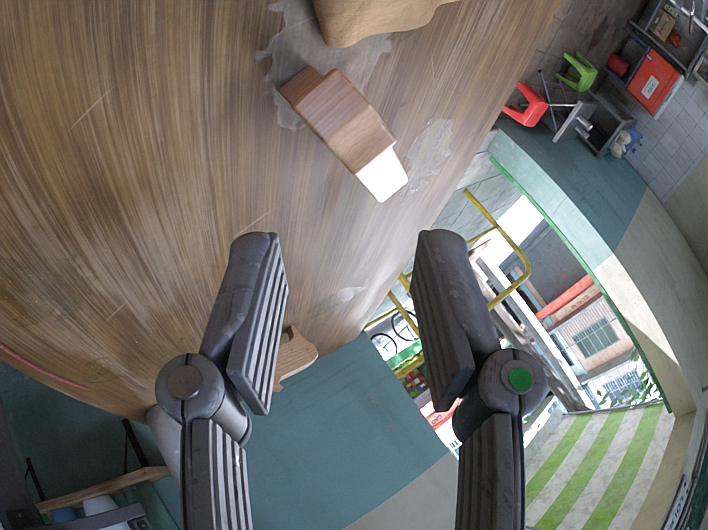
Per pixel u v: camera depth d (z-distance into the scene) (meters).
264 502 0.678
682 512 0.677
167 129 0.150
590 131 2.915
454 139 0.343
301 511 0.686
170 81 0.128
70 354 0.227
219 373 0.059
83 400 0.302
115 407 0.378
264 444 0.770
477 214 3.449
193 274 0.269
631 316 1.624
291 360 0.487
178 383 0.055
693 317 1.658
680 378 1.295
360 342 0.998
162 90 0.129
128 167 0.151
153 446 0.676
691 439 1.002
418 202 0.427
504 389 0.055
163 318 0.291
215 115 0.164
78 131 0.111
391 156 0.171
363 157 0.136
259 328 0.071
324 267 0.422
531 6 0.204
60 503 0.331
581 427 2.848
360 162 0.137
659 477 1.010
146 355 0.324
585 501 1.756
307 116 0.122
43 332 0.182
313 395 0.878
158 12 0.094
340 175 0.284
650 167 2.649
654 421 1.926
